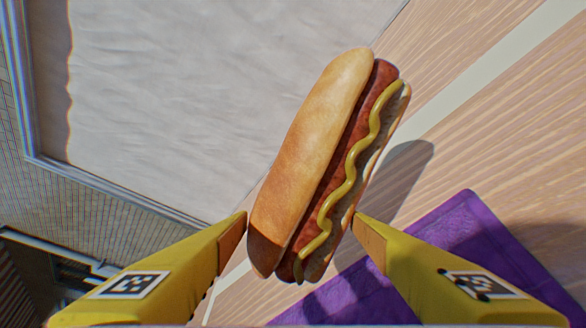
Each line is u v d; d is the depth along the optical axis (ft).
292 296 0.896
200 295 0.267
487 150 0.528
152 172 2.570
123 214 6.755
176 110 2.043
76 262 18.579
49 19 1.664
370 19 1.463
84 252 8.858
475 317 0.169
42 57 1.844
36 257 9.763
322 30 1.542
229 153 2.270
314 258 0.502
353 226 0.495
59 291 12.676
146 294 0.187
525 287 0.357
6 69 4.068
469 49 0.742
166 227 6.959
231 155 2.284
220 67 1.765
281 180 0.433
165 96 1.968
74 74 1.909
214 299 1.732
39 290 12.997
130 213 6.677
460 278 0.210
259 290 1.166
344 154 0.433
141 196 2.816
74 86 1.979
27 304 14.386
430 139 0.692
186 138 2.217
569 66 0.470
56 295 13.273
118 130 2.244
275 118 1.991
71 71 1.895
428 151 0.676
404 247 0.291
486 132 0.552
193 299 0.248
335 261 0.784
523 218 0.412
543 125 0.457
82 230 7.699
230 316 1.316
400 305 0.508
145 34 1.658
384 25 1.479
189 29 1.609
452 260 0.250
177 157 2.400
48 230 7.984
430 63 0.885
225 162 2.369
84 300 0.178
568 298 0.316
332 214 0.489
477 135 0.568
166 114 2.062
